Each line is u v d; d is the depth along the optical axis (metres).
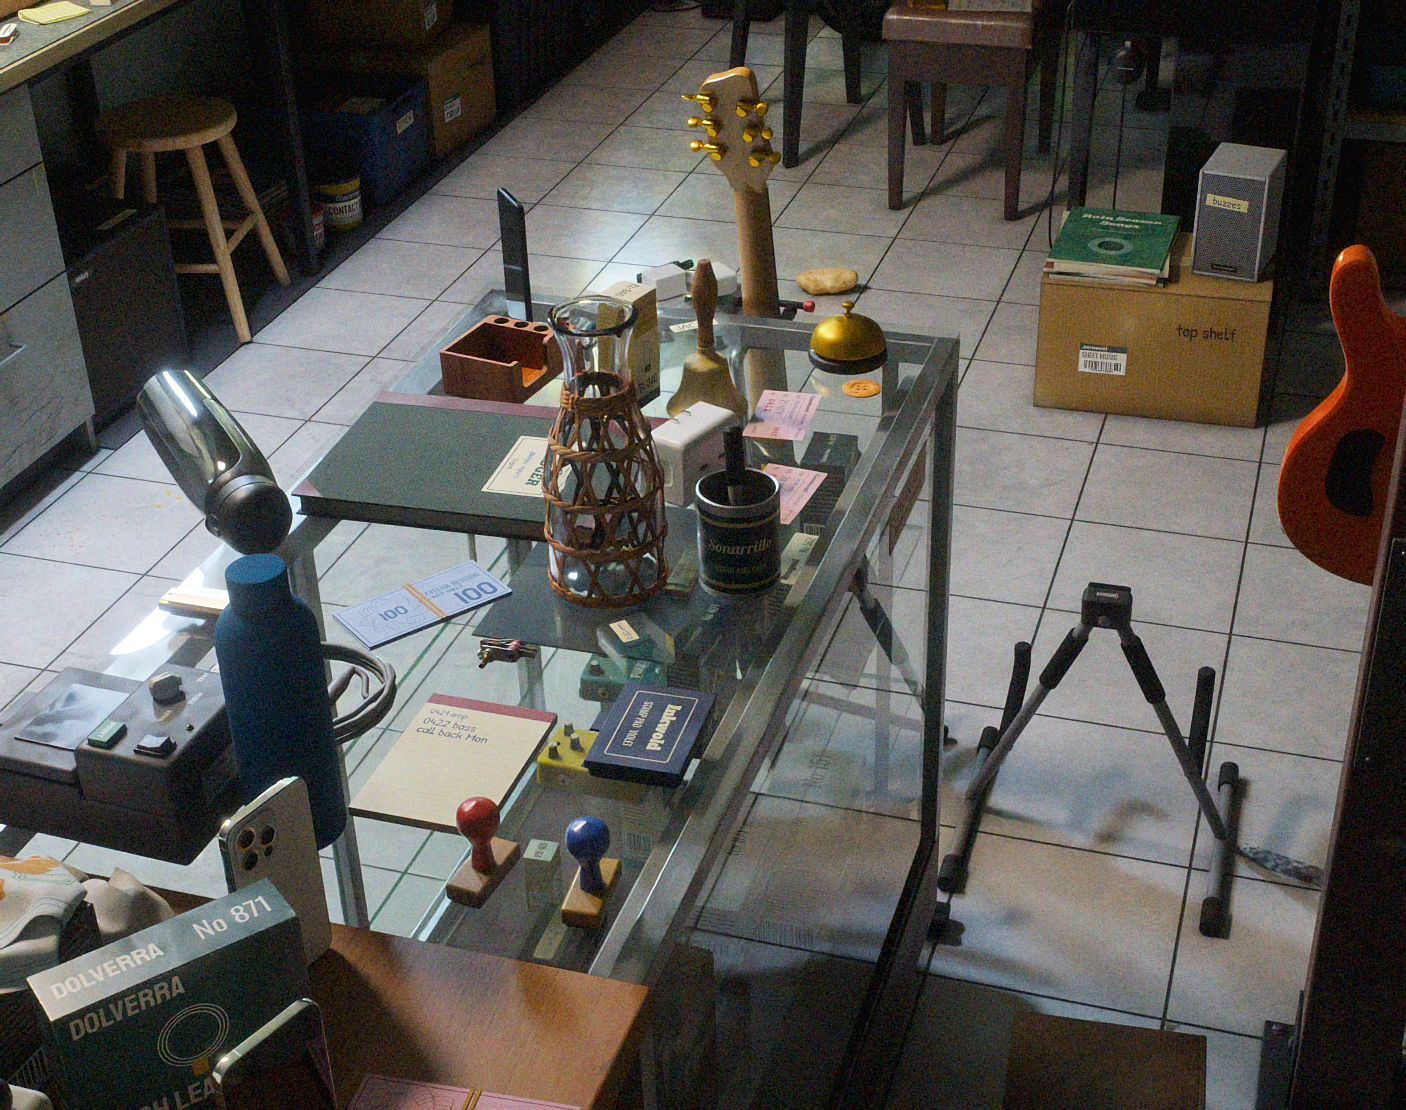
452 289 4.546
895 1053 2.479
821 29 6.228
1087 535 3.546
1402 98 4.148
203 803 1.415
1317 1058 2.325
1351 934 2.222
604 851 1.342
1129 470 3.746
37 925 1.200
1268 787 2.918
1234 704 3.097
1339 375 4.070
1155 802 2.894
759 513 1.664
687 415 1.853
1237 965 2.600
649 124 5.490
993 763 2.798
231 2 5.176
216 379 4.170
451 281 4.586
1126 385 3.903
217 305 4.485
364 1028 1.278
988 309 4.387
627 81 5.819
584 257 4.690
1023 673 2.854
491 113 5.488
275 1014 1.198
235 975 1.168
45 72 3.526
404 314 4.433
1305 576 3.412
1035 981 2.582
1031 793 2.918
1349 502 2.198
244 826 1.231
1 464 3.593
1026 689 3.144
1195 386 3.865
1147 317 3.819
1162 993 2.559
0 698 3.185
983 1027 2.514
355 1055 1.258
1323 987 2.270
